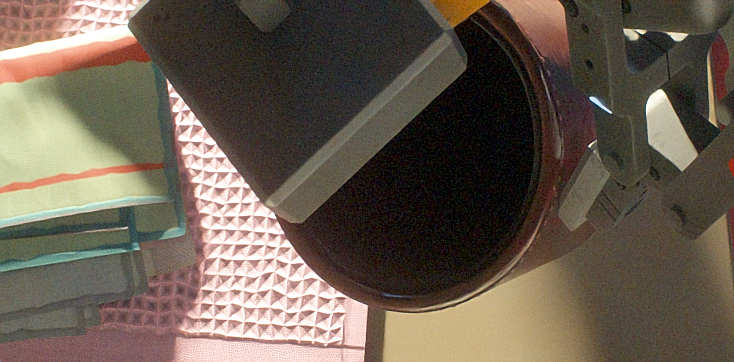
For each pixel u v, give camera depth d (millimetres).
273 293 704
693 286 703
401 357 699
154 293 706
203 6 287
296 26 284
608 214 393
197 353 699
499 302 704
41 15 740
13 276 701
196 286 706
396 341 701
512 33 390
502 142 488
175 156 717
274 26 283
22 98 714
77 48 717
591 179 382
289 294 704
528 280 706
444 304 400
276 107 283
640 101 351
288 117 282
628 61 350
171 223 709
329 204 432
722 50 1045
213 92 285
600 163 375
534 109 392
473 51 489
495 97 488
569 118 400
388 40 281
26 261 700
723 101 322
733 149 326
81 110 713
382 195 469
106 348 700
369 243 435
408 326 702
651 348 696
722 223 709
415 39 280
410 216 477
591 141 422
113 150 711
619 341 698
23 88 714
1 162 708
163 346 700
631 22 335
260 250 709
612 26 333
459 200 493
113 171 708
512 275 410
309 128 281
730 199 337
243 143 283
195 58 286
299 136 281
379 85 280
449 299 400
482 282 397
